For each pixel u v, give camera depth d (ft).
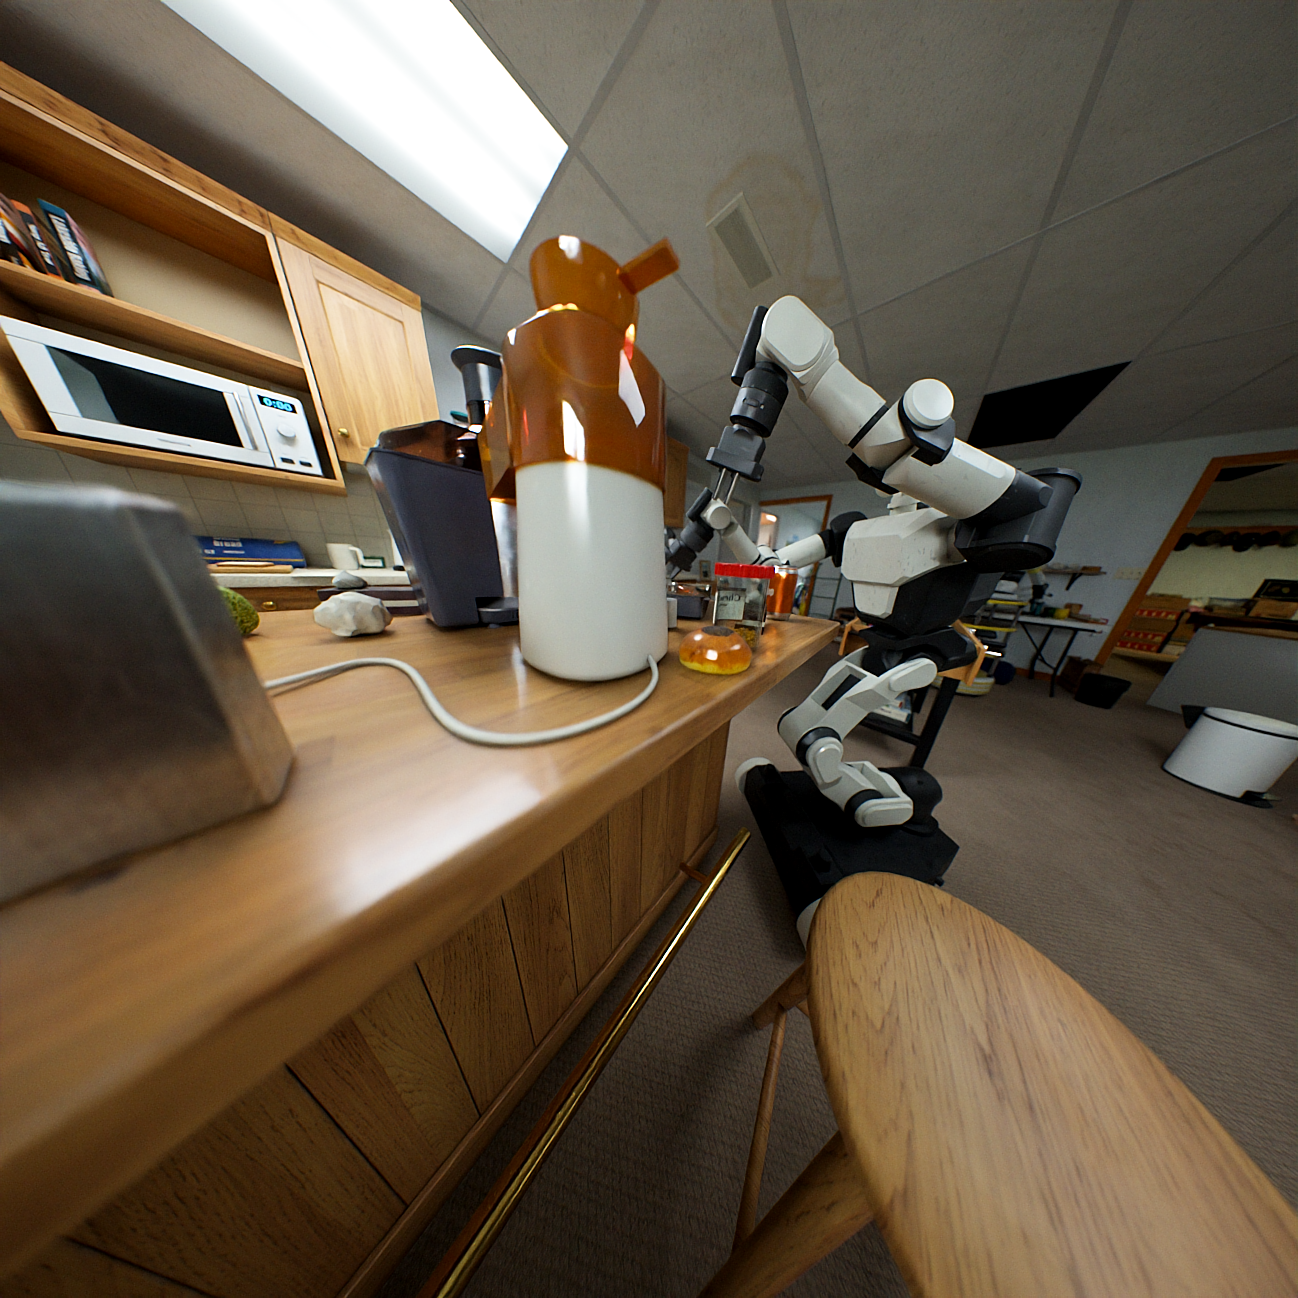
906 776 3.146
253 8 2.174
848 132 2.601
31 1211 0.183
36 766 0.271
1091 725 6.872
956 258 3.572
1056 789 4.657
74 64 2.494
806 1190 0.806
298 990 0.257
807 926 2.329
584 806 0.483
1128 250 3.372
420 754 0.508
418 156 2.946
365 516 4.890
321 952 0.264
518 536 0.804
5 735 0.258
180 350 3.358
